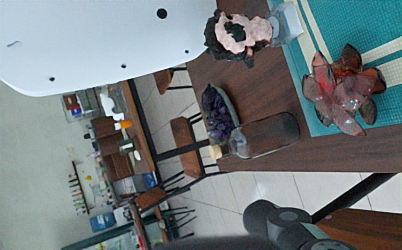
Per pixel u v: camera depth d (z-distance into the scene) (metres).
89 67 0.428
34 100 6.267
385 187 1.300
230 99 0.535
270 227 0.190
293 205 1.998
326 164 0.356
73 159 6.314
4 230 5.880
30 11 0.405
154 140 5.798
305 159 0.390
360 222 0.429
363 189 0.532
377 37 0.253
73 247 5.733
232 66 0.496
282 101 0.400
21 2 0.402
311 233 0.173
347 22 0.275
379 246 0.359
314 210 1.805
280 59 0.379
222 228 3.504
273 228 0.187
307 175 1.772
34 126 6.212
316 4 0.301
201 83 0.637
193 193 4.254
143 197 2.143
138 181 6.552
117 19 0.433
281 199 2.117
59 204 6.157
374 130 0.283
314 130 0.355
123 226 6.214
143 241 4.047
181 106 3.628
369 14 0.253
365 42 0.264
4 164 6.007
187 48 0.468
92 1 0.426
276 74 0.395
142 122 1.754
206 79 0.607
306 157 0.387
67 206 6.187
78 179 6.134
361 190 0.531
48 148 6.227
